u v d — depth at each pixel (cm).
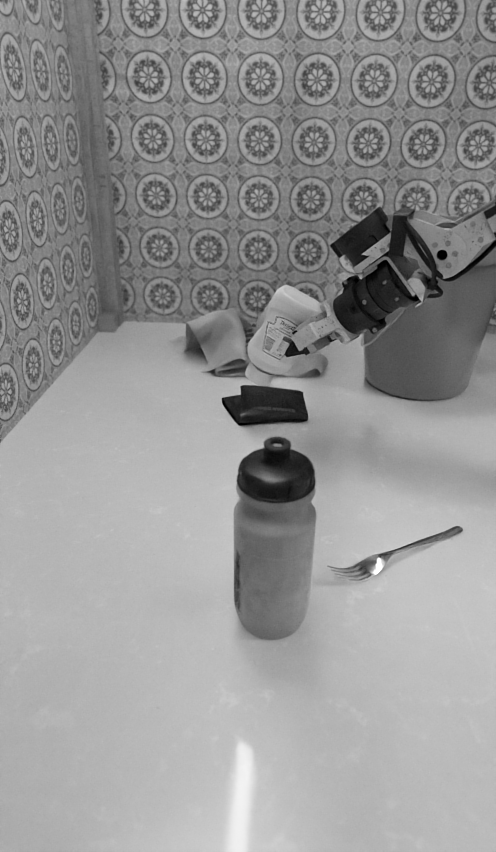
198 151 121.5
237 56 113.3
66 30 108.1
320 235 128.0
